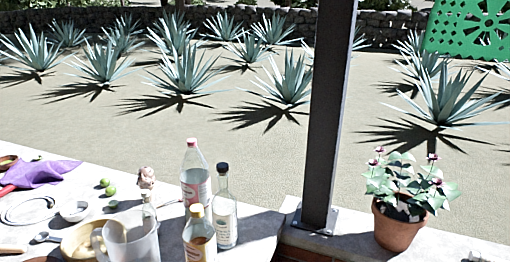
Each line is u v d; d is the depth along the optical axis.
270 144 3.688
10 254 1.035
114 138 3.826
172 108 4.723
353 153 3.495
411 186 1.057
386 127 4.113
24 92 5.407
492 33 0.762
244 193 2.840
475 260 1.041
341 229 1.199
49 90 5.506
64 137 3.849
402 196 1.152
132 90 5.499
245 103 4.913
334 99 0.985
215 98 5.121
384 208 1.103
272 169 3.201
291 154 3.476
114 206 1.232
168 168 3.216
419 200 1.011
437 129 4.057
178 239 1.098
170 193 1.336
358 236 1.166
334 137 1.035
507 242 2.300
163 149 3.578
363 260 1.090
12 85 5.770
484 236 2.354
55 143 3.706
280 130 4.031
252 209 1.243
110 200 1.257
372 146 3.642
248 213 1.222
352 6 0.862
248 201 2.737
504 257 1.075
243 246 1.069
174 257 1.026
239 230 1.138
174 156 3.436
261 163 3.306
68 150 3.553
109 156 3.433
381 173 1.034
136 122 4.258
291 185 2.951
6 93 5.358
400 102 4.959
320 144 1.064
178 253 1.041
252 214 1.217
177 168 3.216
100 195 1.322
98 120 4.319
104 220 1.100
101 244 1.059
